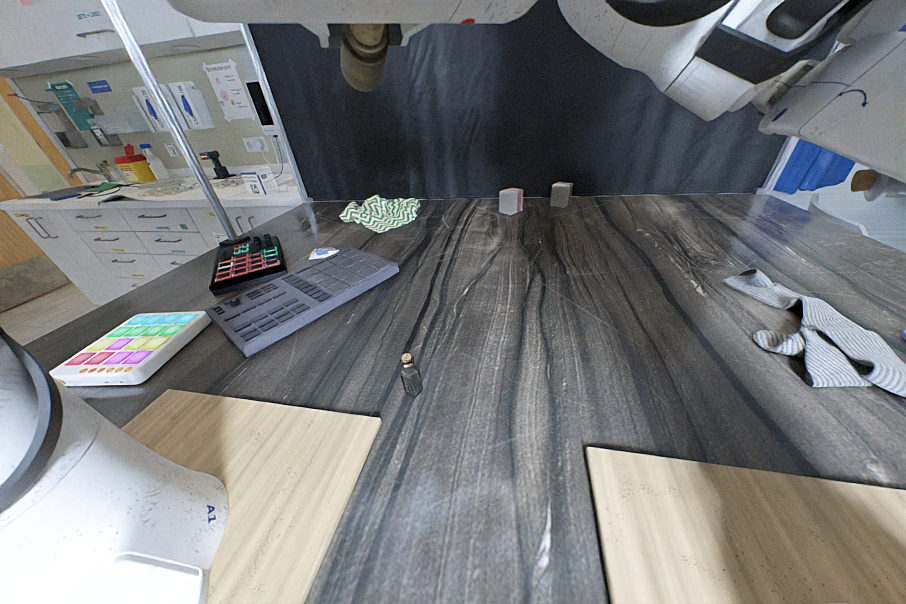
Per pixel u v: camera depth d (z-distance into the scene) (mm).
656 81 253
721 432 323
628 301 527
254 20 160
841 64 183
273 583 239
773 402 348
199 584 234
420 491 297
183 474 266
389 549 260
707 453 306
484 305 549
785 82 248
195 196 1594
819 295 502
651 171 964
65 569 179
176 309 618
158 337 498
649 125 897
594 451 306
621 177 987
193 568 236
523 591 232
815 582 217
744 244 668
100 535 192
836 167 1371
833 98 171
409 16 179
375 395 398
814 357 375
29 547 167
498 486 295
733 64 206
